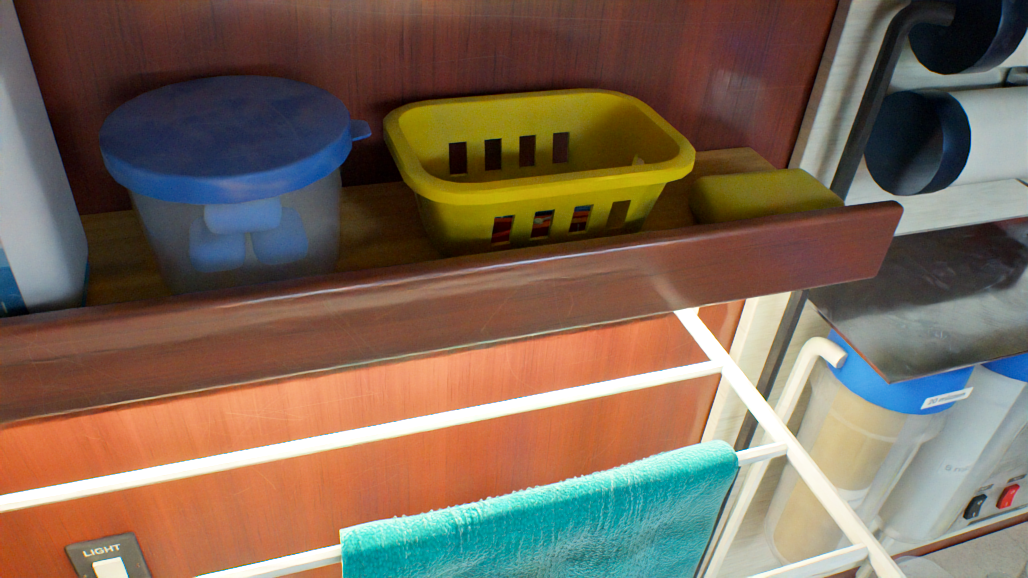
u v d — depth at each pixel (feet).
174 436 1.825
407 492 2.229
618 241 1.248
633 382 1.718
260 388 1.821
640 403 2.327
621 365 2.191
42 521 1.853
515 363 2.047
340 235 1.418
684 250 1.290
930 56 1.636
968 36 1.540
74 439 1.736
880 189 2.016
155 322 1.048
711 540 2.745
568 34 1.526
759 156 1.797
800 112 1.838
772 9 1.639
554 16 1.493
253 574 1.284
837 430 2.275
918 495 2.628
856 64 1.736
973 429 2.400
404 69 1.462
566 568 1.561
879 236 1.432
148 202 1.457
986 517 3.164
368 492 2.174
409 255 1.381
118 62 1.291
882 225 1.416
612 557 1.533
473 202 1.192
